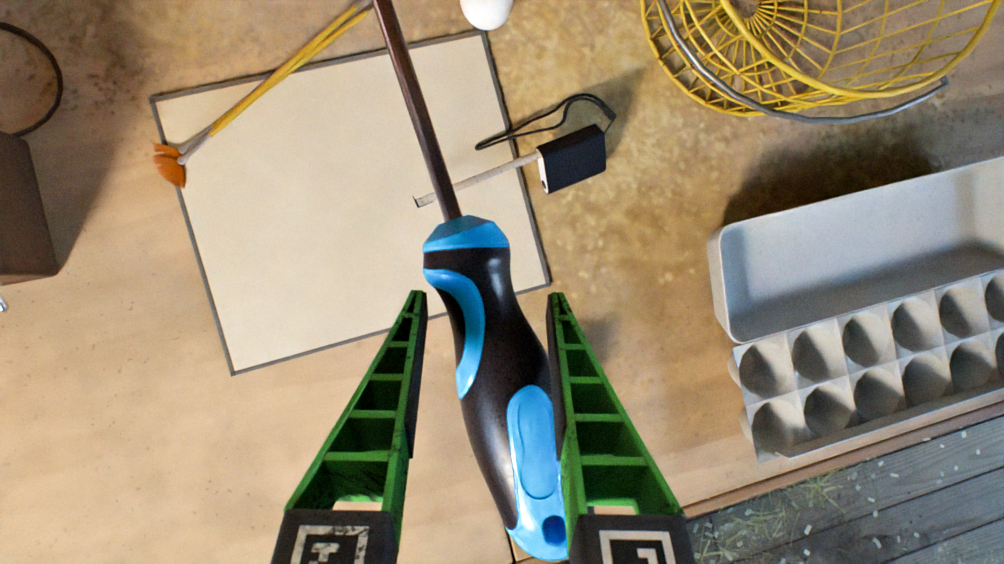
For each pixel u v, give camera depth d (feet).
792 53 1.664
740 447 1.672
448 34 1.517
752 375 1.658
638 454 0.452
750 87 1.664
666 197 1.623
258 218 1.433
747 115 1.646
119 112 1.387
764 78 1.671
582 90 1.578
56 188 1.367
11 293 1.353
